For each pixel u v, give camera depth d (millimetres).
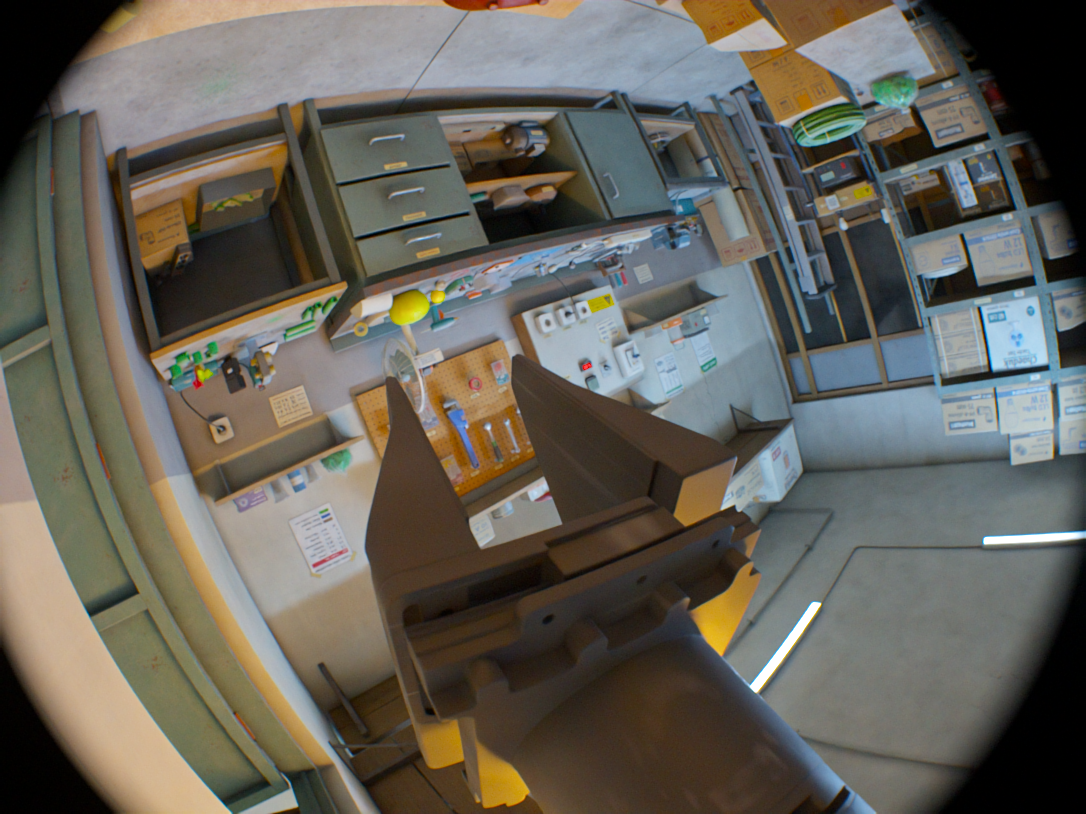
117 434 923
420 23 1347
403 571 86
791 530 3369
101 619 797
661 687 88
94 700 193
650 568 91
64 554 787
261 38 1060
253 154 1444
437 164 1795
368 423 2154
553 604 82
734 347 3702
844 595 2394
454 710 77
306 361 2049
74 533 814
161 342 1243
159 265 1482
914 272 2352
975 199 1847
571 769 82
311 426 2038
